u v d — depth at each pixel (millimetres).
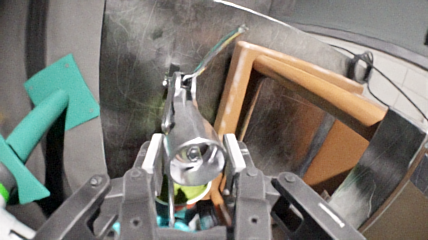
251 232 53
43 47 714
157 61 237
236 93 247
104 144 271
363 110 100
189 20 223
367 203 77
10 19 534
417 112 273
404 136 63
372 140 81
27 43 658
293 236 73
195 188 263
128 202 61
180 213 420
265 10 998
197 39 239
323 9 635
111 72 224
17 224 275
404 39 289
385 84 362
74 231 51
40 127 585
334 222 58
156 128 287
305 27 640
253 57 228
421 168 50
